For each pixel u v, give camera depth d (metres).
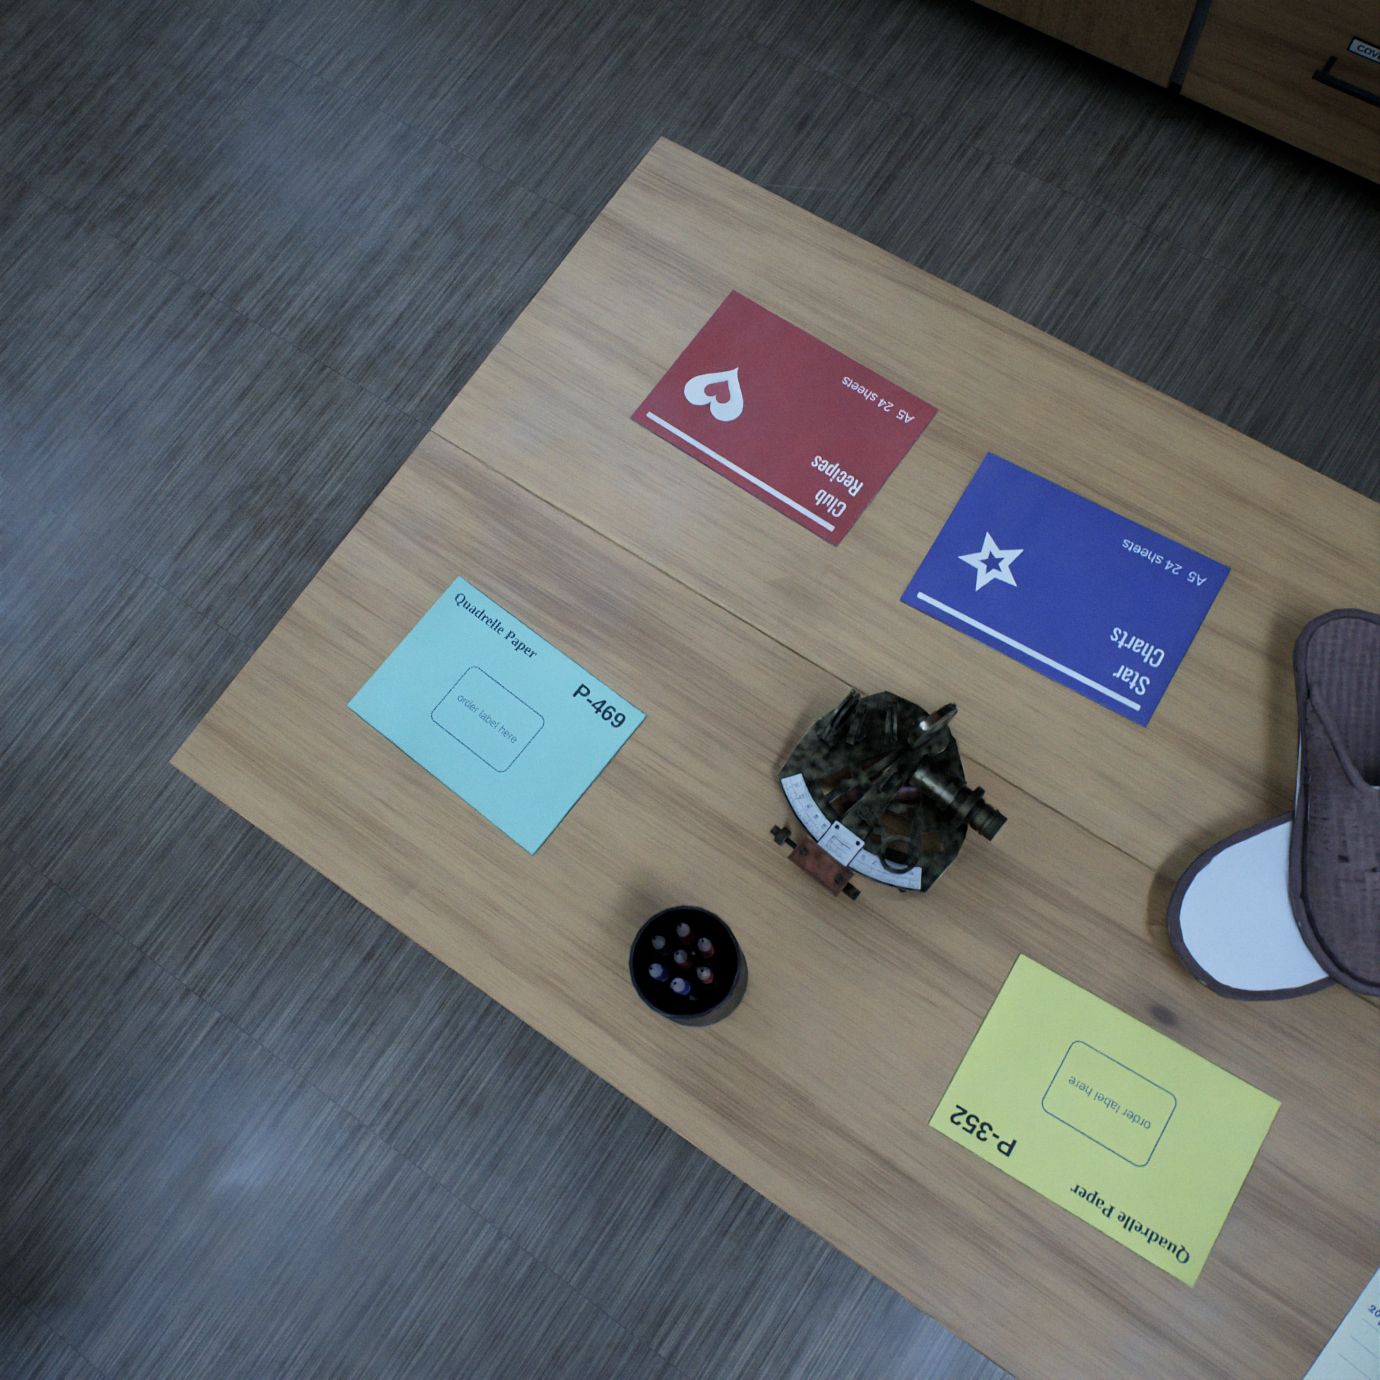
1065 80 2.237
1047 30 2.146
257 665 1.074
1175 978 0.940
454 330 2.202
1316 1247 0.882
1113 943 0.950
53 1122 1.880
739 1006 0.961
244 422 2.187
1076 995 0.939
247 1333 1.775
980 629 1.025
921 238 2.173
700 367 1.114
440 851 1.015
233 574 2.107
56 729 2.057
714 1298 1.735
